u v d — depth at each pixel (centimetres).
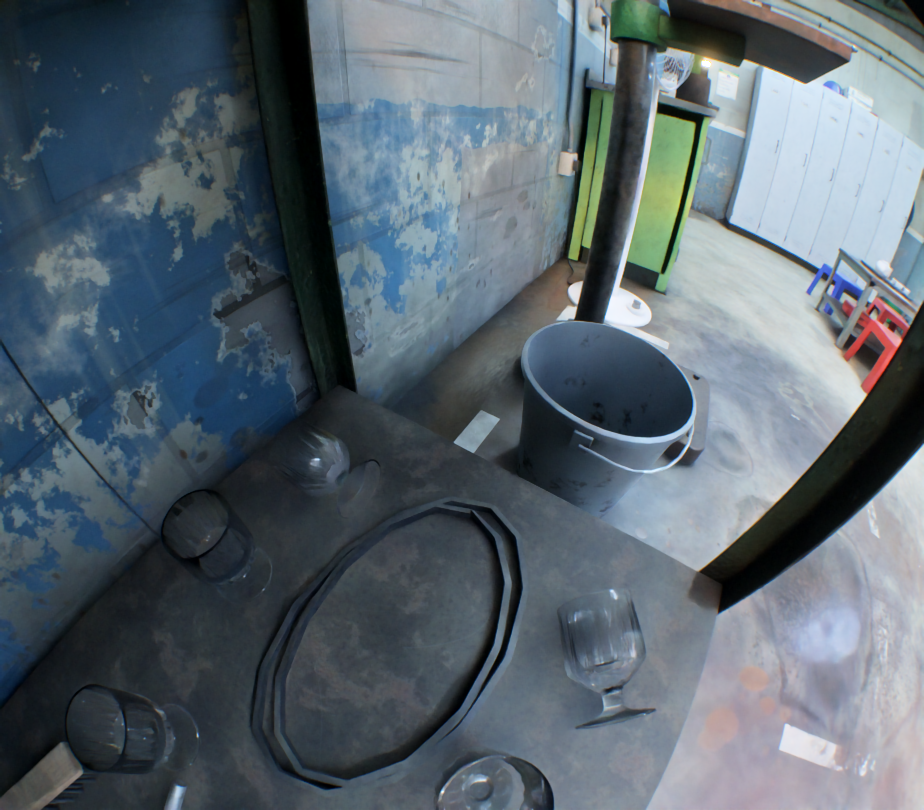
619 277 112.2
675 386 54.0
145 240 29.6
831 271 125.0
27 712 23.9
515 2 47.2
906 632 30.8
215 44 21.9
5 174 14.2
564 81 81.6
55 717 24.8
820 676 35.5
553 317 114.0
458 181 67.9
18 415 24.6
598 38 84.9
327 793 24.2
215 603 37.8
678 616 34.1
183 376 41.3
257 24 21.5
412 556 42.0
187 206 31.5
